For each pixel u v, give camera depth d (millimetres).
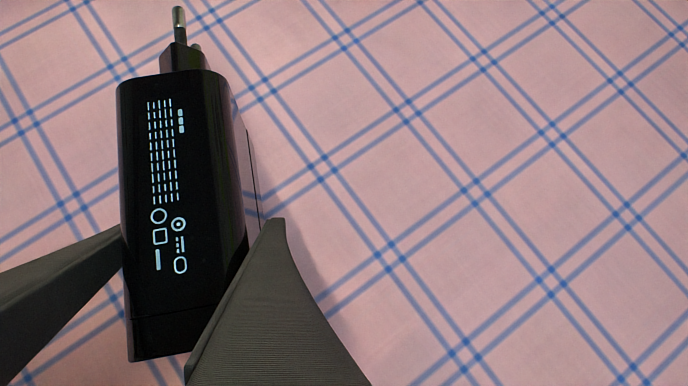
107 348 140
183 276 91
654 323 148
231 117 109
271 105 168
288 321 59
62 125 163
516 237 156
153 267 91
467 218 157
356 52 177
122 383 137
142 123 101
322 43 177
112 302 145
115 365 139
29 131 162
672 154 168
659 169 166
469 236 155
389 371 141
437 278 151
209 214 95
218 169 99
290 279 74
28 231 151
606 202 161
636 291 151
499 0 187
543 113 171
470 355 143
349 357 52
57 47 173
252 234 111
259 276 75
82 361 139
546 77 176
